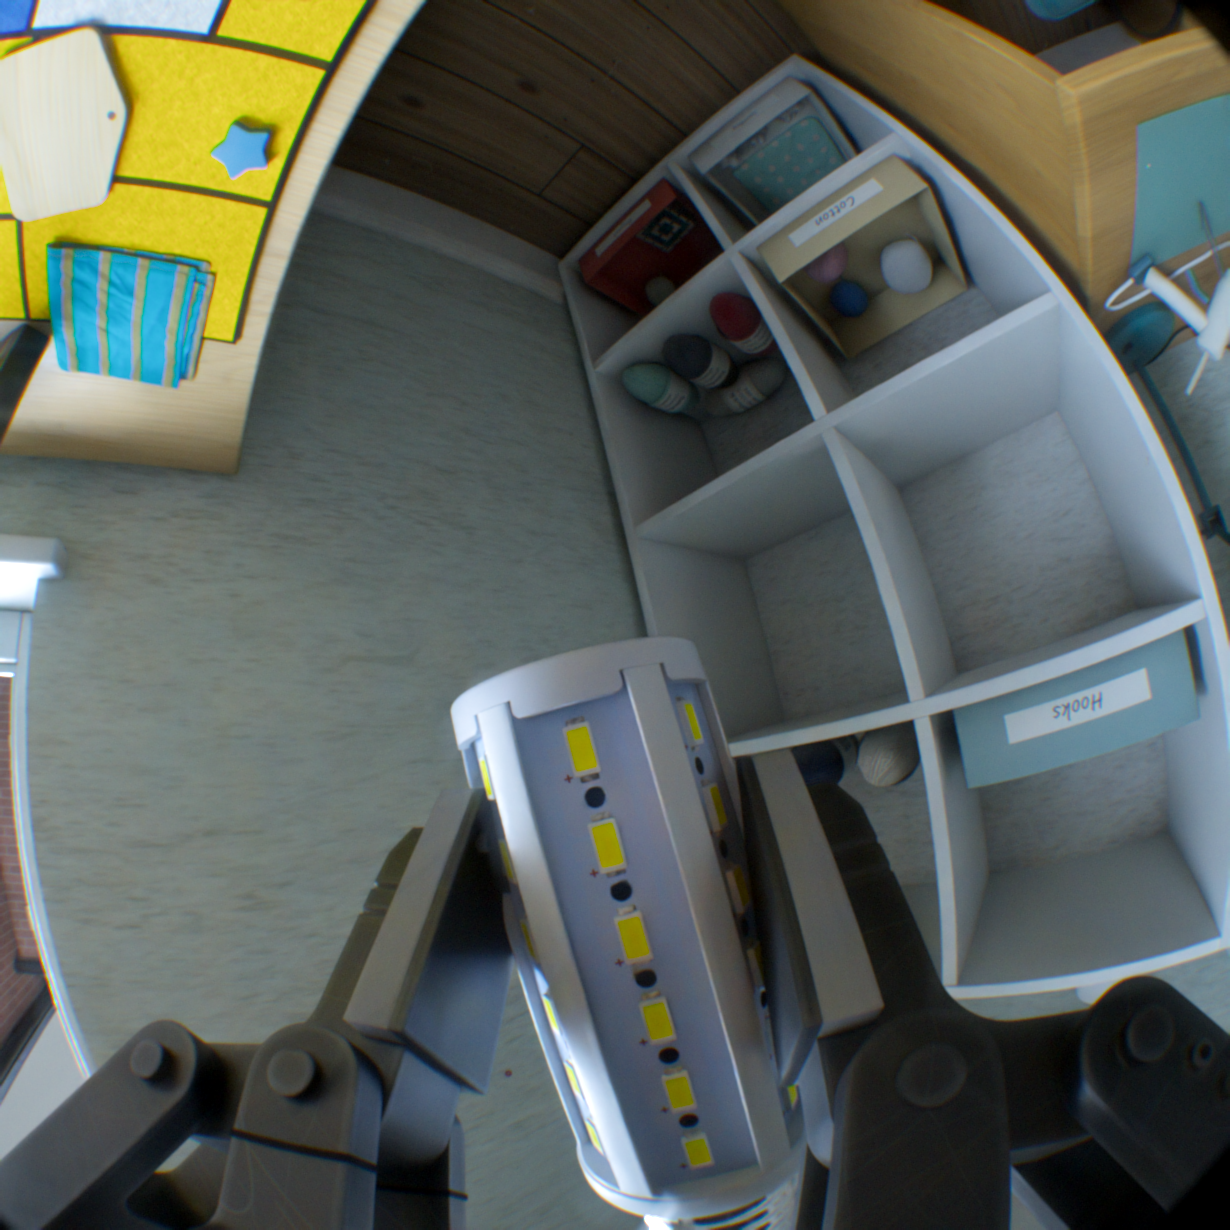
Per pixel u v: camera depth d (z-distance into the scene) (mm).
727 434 997
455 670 538
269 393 480
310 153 165
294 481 477
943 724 468
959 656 637
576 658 54
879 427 527
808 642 848
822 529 834
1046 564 530
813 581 846
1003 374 419
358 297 606
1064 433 494
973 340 377
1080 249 238
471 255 792
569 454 787
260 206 180
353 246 627
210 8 62
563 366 866
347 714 444
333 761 419
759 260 628
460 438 650
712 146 647
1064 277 332
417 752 478
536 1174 333
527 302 869
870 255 603
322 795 401
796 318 680
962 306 599
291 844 366
